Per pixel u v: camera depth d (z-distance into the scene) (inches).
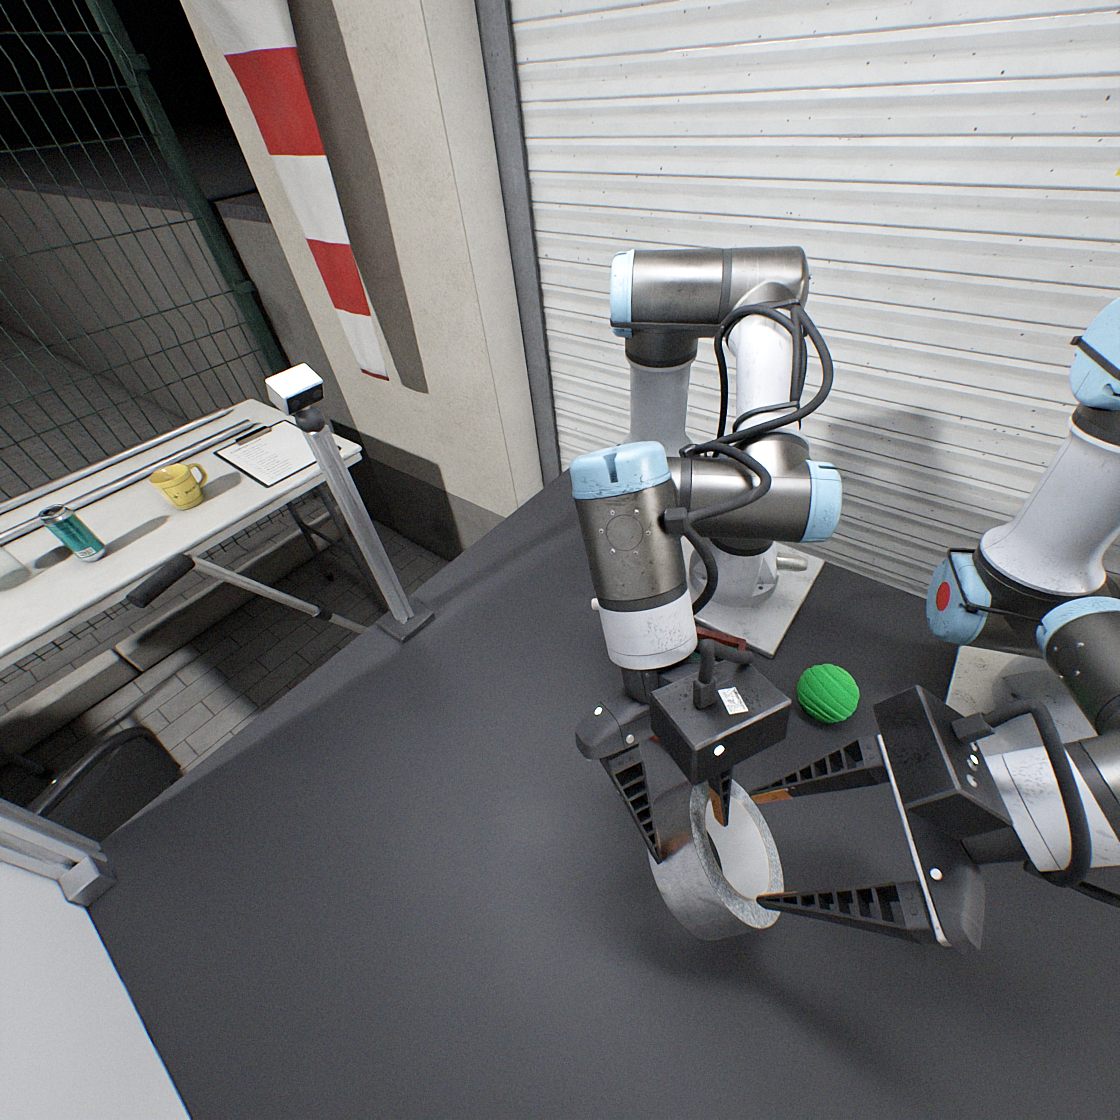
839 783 15.39
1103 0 22.56
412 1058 15.98
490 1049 16.03
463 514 72.65
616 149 37.80
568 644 27.20
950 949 17.17
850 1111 14.67
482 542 33.58
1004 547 17.62
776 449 14.83
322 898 19.28
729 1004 16.48
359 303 49.63
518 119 40.04
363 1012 16.84
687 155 35.44
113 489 52.82
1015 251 28.87
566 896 18.89
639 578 12.15
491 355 50.69
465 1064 15.82
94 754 29.86
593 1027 16.26
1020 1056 15.27
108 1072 14.21
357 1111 15.22
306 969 17.75
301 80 37.72
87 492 53.50
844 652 25.88
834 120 30.01
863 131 29.51
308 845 20.67
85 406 137.79
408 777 22.47
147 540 47.04
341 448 57.14
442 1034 16.34
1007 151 26.80
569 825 20.66
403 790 22.07
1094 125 24.70
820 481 14.32
